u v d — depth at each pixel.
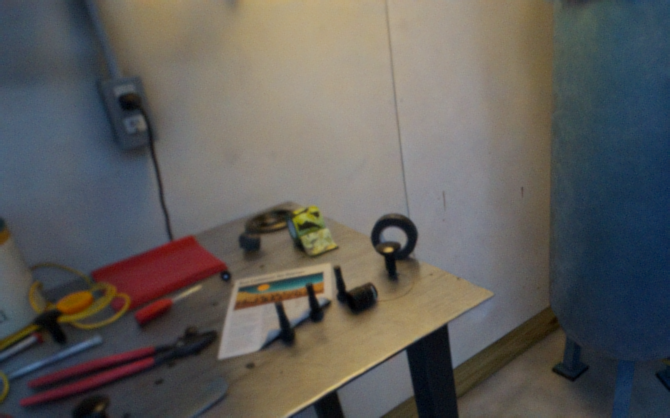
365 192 1.217
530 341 2.052
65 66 0.667
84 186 0.746
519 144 1.587
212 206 0.938
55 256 0.745
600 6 1.003
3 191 0.659
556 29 1.141
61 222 0.736
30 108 0.652
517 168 1.622
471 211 1.531
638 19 0.983
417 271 0.790
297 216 0.835
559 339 2.123
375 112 1.155
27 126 0.656
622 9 0.984
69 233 0.751
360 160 1.173
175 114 0.822
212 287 0.741
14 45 0.610
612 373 1.954
